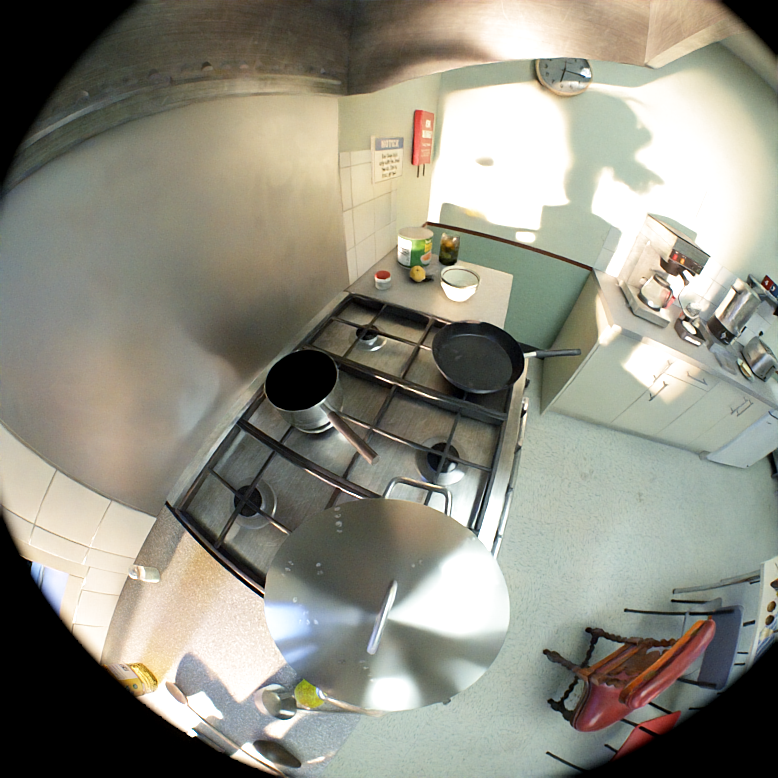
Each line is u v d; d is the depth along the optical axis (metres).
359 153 0.697
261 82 0.257
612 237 1.205
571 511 1.190
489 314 0.921
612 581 0.844
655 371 1.065
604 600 0.769
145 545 0.248
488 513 0.485
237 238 0.441
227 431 0.519
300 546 0.217
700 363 0.864
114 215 0.168
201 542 0.326
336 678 0.106
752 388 0.756
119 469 0.235
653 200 0.948
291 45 0.242
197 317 0.406
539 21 0.218
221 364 0.501
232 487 0.422
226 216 0.391
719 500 1.030
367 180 0.809
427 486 0.320
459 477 0.540
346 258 0.894
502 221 1.429
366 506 0.265
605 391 1.296
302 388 0.620
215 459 0.459
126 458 0.256
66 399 0.134
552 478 1.344
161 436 0.349
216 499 0.418
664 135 0.674
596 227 1.217
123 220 0.188
